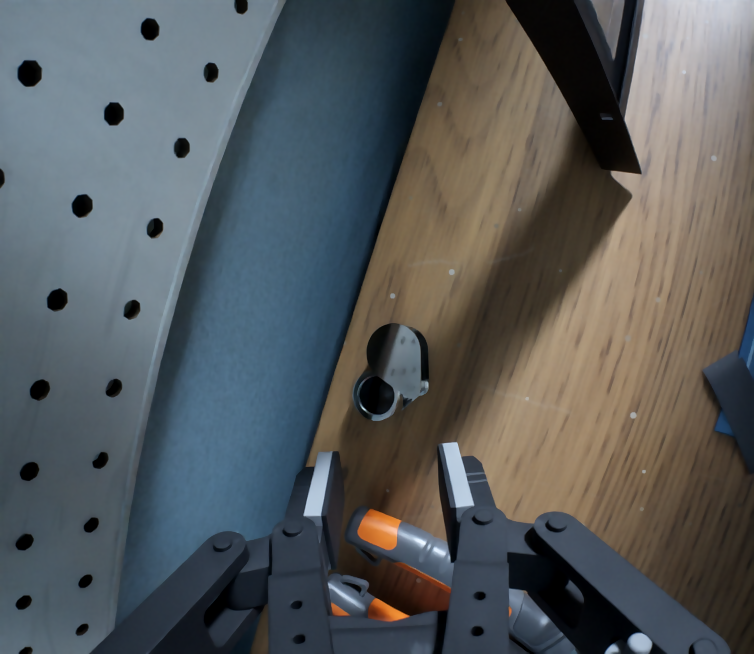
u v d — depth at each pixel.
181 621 0.087
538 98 0.214
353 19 0.209
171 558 0.212
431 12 0.274
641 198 0.192
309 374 0.285
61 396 0.113
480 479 0.138
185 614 0.088
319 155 0.225
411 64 0.275
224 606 0.112
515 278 0.214
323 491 0.133
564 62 0.130
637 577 0.085
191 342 0.187
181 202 0.133
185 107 0.122
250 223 0.197
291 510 0.131
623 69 0.196
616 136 0.164
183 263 0.140
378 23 0.228
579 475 0.195
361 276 0.306
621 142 0.167
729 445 0.168
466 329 0.222
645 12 0.192
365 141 0.258
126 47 0.098
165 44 0.107
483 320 0.219
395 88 0.268
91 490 0.130
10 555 0.105
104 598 0.144
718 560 0.164
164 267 0.135
